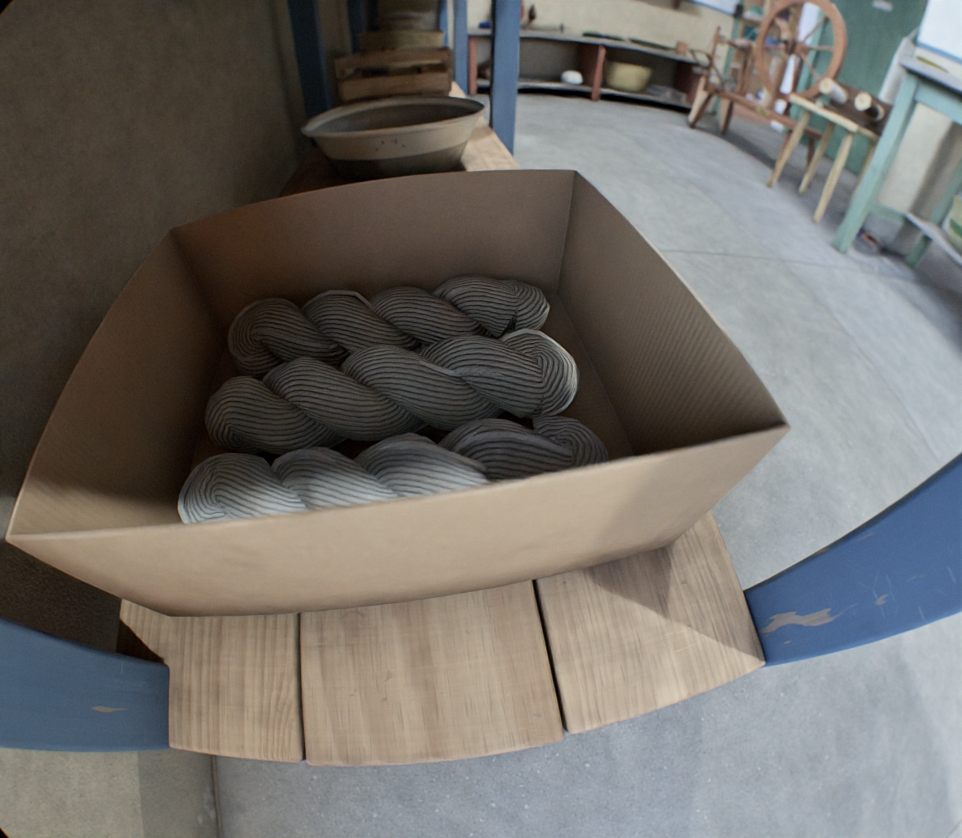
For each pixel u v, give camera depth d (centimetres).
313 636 21.5
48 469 13.1
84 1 12.2
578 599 23.5
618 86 221.3
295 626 21.9
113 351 19.3
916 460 52.7
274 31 56.8
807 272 90.8
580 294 35.0
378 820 27.0
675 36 206.6
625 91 224.9
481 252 35.7
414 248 34.0
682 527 22.4
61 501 13.7
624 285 26.8
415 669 20.8
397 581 19.1
